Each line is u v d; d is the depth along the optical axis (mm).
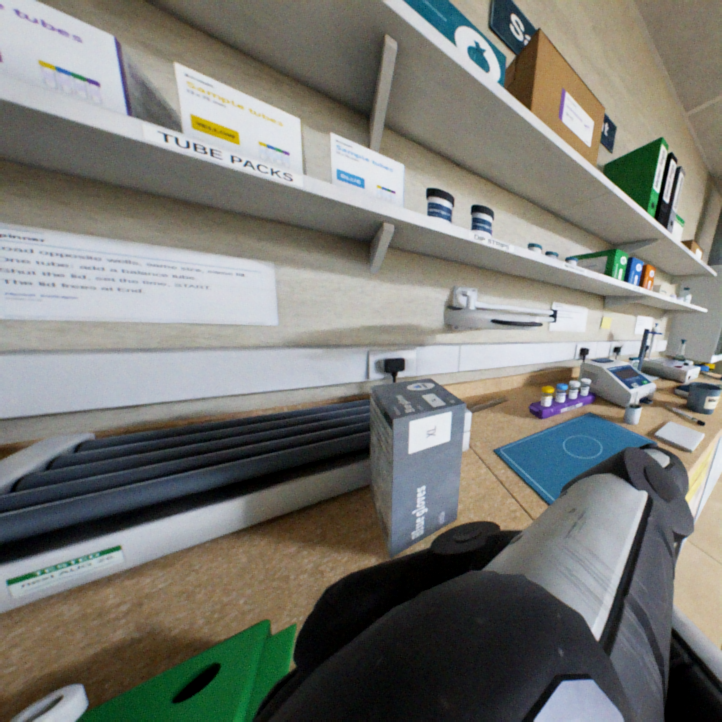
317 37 305
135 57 289
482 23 523
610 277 680
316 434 319
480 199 608
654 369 1212
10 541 179
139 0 283
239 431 312
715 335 1550
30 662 158
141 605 191
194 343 365
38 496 199
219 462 260
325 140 408
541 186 611
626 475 51
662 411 731
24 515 181
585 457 448
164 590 201
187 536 225
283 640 160
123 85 200
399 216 315
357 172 307
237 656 150
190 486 229
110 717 125
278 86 363
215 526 236
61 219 282
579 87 487
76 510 193
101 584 201
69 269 289
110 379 303
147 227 319
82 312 301
